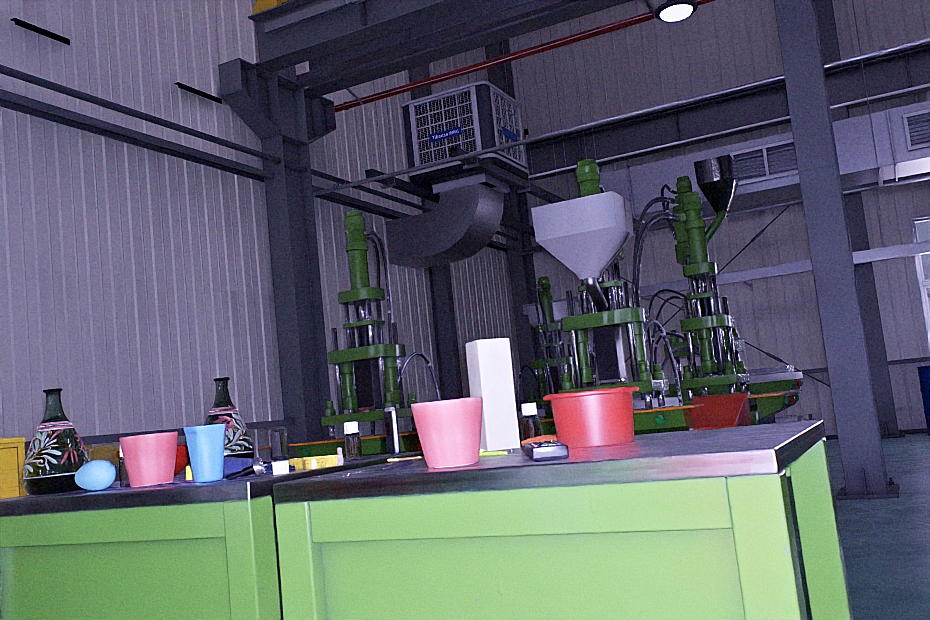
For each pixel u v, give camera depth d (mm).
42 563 1725
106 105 6956
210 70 8509
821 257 6546
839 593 1486
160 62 7901
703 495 1051
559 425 1459
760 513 1016
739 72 13302
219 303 8155
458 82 13661
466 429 1284
